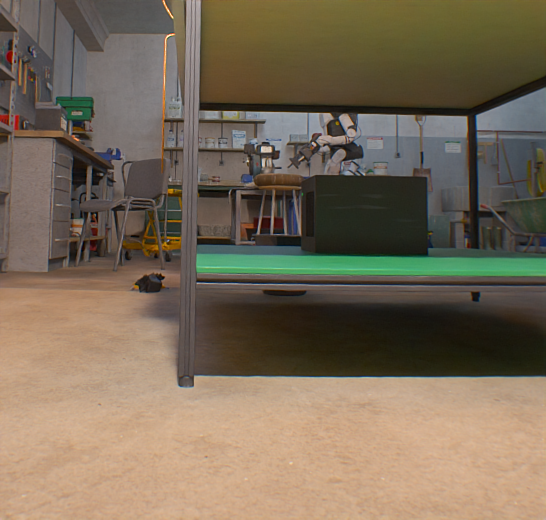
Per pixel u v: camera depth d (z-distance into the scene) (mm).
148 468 816
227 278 1266
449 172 8735
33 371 1348
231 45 1993
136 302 2640
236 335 1870
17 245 4218
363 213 2130
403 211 2132
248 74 2365
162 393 1196
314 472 810
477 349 1674
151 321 2117
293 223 8062
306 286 1265
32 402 1110
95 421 1012
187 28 1318
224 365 1455
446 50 1990
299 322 2151
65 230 4650
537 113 8814
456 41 1892
